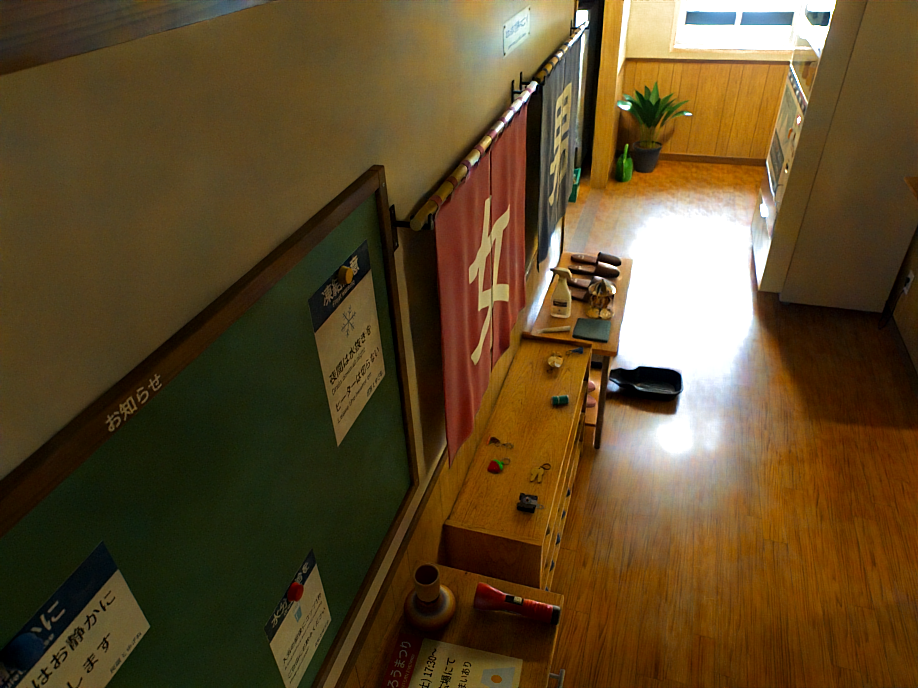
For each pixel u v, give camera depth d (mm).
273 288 854
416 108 1274
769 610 2381
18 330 529
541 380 2508
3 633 543
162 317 683
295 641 1064
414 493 1540
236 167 765
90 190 576
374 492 1313
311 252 936
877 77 3235
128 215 620
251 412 846
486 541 1917
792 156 3573
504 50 1837
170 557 732
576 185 5406
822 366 3549
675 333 3853
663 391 3410
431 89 1338
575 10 2868
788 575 2498
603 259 3306
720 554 2583
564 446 2208
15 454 542
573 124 2947
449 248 1407
